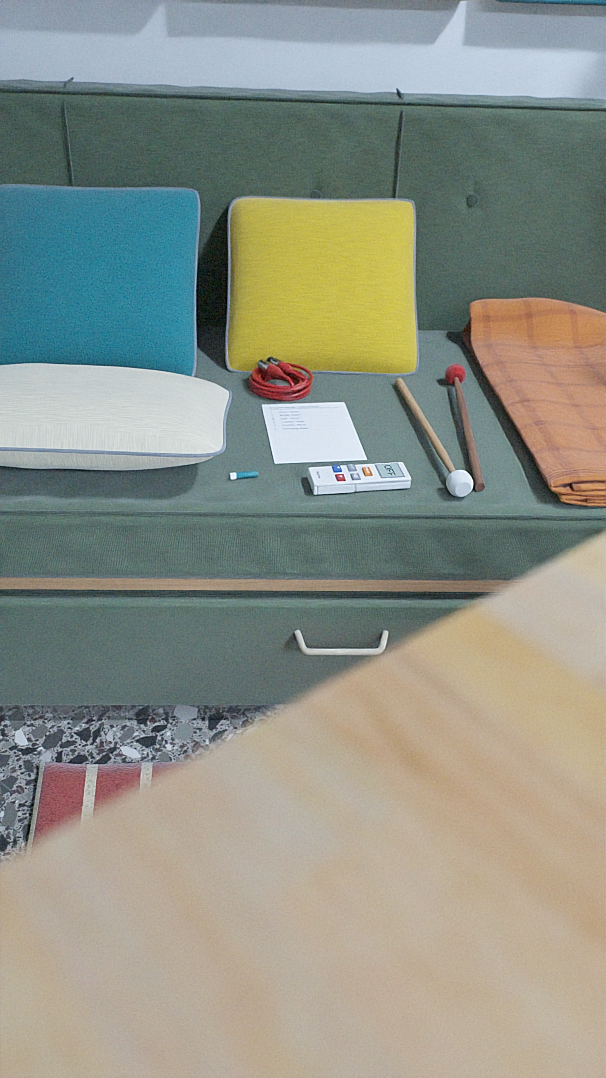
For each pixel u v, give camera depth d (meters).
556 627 0.274
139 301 1.616
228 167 1.714
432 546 1.314
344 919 0.190
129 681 1.438
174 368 1.621
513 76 1.771
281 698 1.472
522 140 1.705
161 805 0.213
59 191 1.683
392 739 0.233
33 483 1.316
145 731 1.474
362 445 1.449
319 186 1.741
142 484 1.327
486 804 0.217
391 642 1.410
